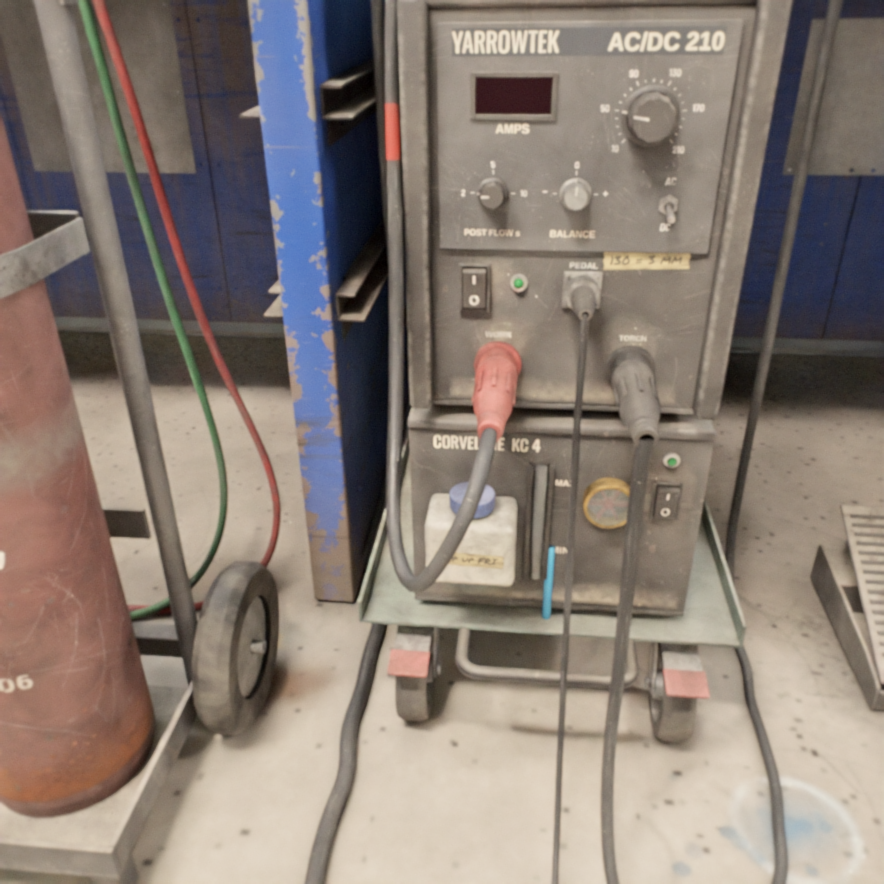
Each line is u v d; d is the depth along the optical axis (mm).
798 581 1211
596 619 913
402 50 636
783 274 965
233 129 1862
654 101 627
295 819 874
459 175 694
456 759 939
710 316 717
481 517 806
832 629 1119
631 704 1008
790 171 1776
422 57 638
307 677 1053
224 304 2075
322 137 882
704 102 647
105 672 774
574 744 956
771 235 1846
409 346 759
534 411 822
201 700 874
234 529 1343
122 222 1999
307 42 818
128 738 824
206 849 846
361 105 947
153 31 1779
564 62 644
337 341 994
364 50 1097
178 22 1765
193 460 1542
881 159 1745
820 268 1870
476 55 648
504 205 702
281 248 924
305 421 1032
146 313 2111
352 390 1113
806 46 1659
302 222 907
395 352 711
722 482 1453
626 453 806
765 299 1918
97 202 683
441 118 674
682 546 852
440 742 961
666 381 769
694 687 864
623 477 819
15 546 663
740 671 1054
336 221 962
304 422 1032
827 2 1619
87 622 739
